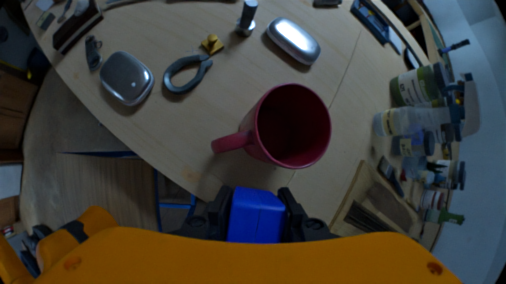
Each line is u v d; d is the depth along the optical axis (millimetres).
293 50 229
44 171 813
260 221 77
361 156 275
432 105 236
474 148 438
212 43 204
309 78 255
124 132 192
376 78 298
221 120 222
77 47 164
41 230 614
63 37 124
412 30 970
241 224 76
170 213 1149
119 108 191
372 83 293
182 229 58
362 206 256
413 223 325
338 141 262
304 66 254
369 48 302
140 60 198
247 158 228
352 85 277
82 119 985
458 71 669
